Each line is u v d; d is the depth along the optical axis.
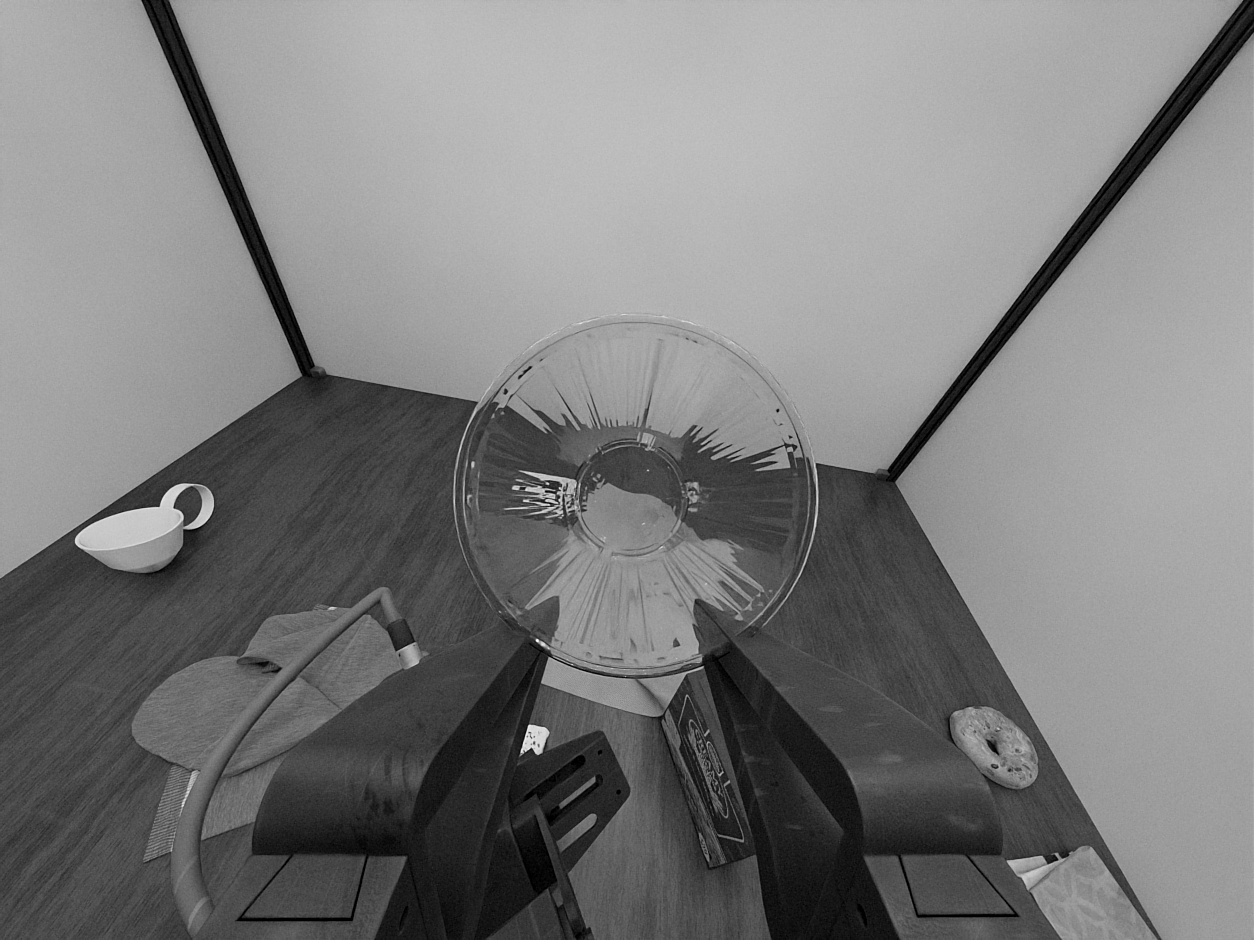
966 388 0.724
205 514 0.566
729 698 0.103
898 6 0.460
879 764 0.058
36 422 0.475
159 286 0.570
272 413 0.742
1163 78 0.477
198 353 0.636
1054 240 0.588
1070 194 0.553
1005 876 0.052
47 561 0.491
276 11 0.509
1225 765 0.369
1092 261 0.558
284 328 0.772
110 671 0.420
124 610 0.464
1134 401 0.483
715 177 0.577
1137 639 0.443
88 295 0.500
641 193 0.597
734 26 0.481
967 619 0.636
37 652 0.422
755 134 0.543
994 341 0.668
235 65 0.546
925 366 0.725
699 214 0.608
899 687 0.536
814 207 0.589
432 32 0.508
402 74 0.536
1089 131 0.511
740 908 0.361
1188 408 0.435
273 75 0.549
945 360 0.715
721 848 0.346
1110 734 0.452
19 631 0.433
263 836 0.051
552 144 0.570
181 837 0.142
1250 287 0.406
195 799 0.148
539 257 0.667
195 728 0.389
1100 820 0.447
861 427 0.819
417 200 0.630
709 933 0.347
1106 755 0.452
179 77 0.545
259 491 0.612
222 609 0.481
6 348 0.443
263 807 0.051
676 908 0.355
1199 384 0.430
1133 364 0.491
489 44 0.511
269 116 0.579
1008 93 0.496
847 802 0.056
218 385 0.675
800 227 0.606
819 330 0.702
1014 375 0.643
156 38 0.521
